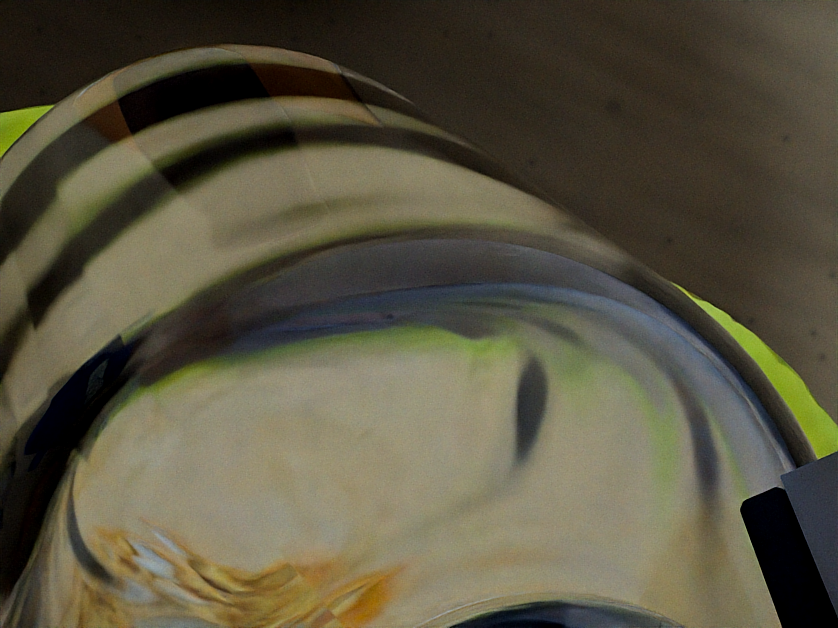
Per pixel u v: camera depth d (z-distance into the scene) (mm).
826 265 279
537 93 278
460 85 278
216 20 277
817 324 279
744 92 278
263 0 277
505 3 277
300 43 278
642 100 278
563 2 277
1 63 278
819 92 278
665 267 279
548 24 277
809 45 277
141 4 277
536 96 278
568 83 278
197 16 277
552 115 278
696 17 277
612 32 277
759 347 205
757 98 278
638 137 278
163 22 278
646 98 278
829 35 277
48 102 278
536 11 277
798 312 279
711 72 278
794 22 277
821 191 278
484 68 278
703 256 279
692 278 279
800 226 279
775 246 279
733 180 278
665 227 279
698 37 277
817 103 278
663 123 278
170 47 278
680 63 277
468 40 277
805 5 277
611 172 278
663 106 278
